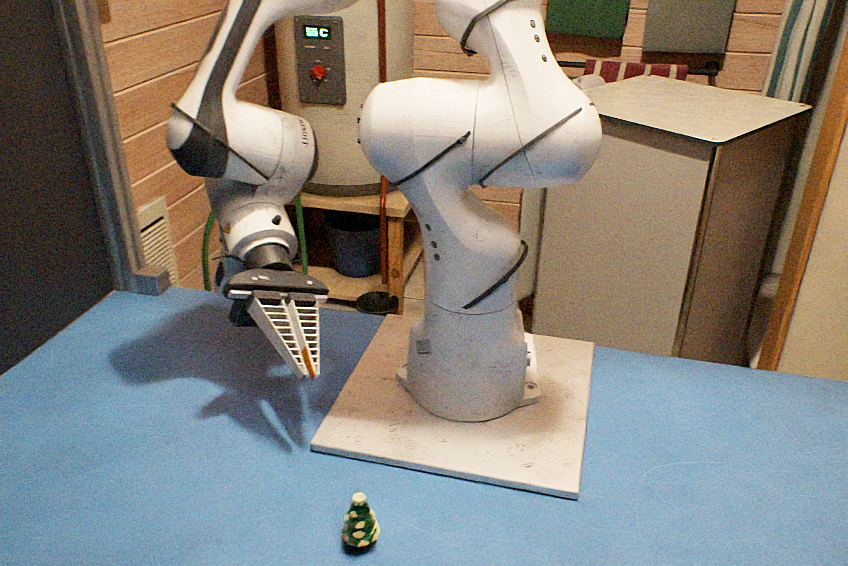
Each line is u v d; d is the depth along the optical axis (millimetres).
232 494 799
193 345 1055
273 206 926
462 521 768
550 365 998
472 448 849
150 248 2051
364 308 2528
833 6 2061
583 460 851
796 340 1782
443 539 746
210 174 862
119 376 988
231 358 1027
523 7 736
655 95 1824
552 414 905
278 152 882
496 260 811
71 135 1057
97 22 1022
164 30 2034
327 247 2946
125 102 1911
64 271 1078
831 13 2069
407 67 2400
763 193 1764
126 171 1123
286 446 867
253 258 892
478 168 761
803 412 935
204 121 823
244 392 959
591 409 935
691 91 1863
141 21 1934
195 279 2354
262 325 846
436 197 779
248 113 861
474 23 726
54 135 1025
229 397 949
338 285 2666
